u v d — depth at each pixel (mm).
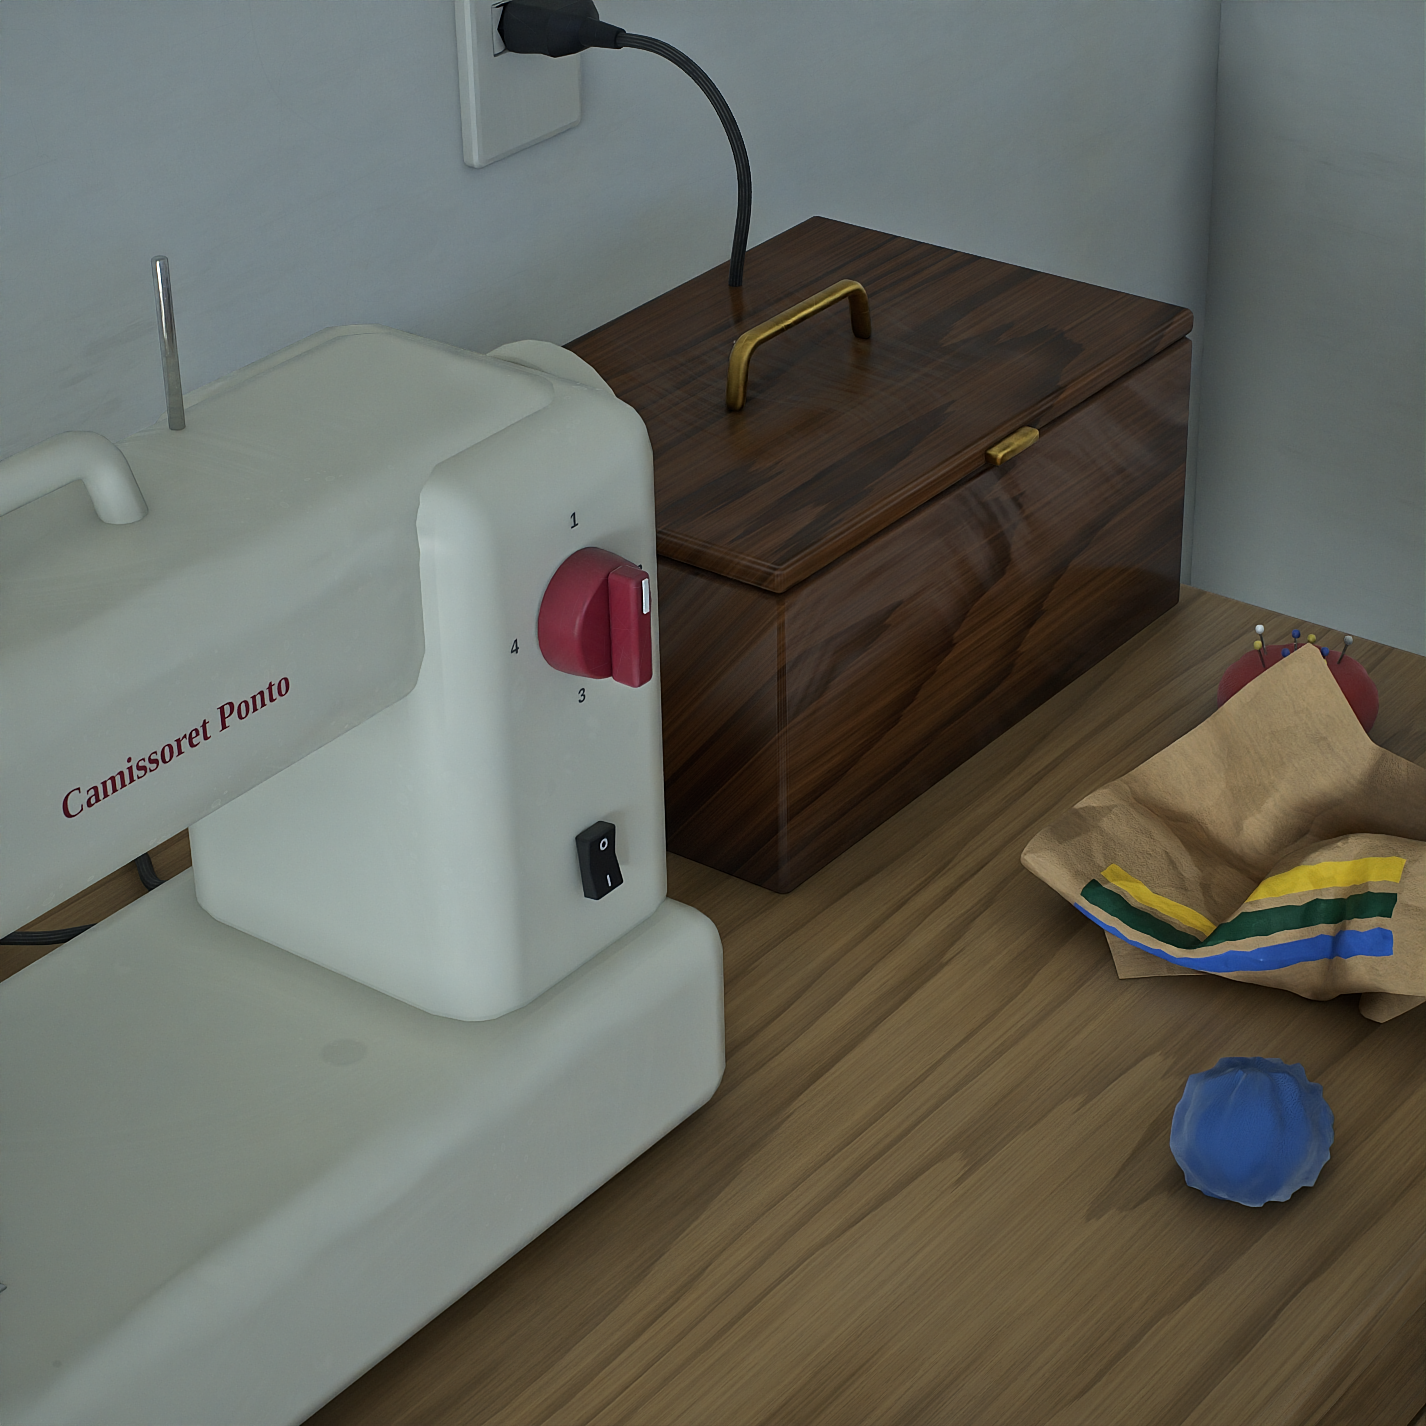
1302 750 1277
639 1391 1055
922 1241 1117
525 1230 1091
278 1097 1050
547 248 1556
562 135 1541
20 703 896
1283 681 1280
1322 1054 1205
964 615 1353
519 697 1039
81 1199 1007
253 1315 986
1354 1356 1073
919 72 1766
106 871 939
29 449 941
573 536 1038
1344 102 1986
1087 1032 1220
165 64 1328
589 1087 1097
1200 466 2157
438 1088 1054
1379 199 1998
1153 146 1992
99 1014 1092
